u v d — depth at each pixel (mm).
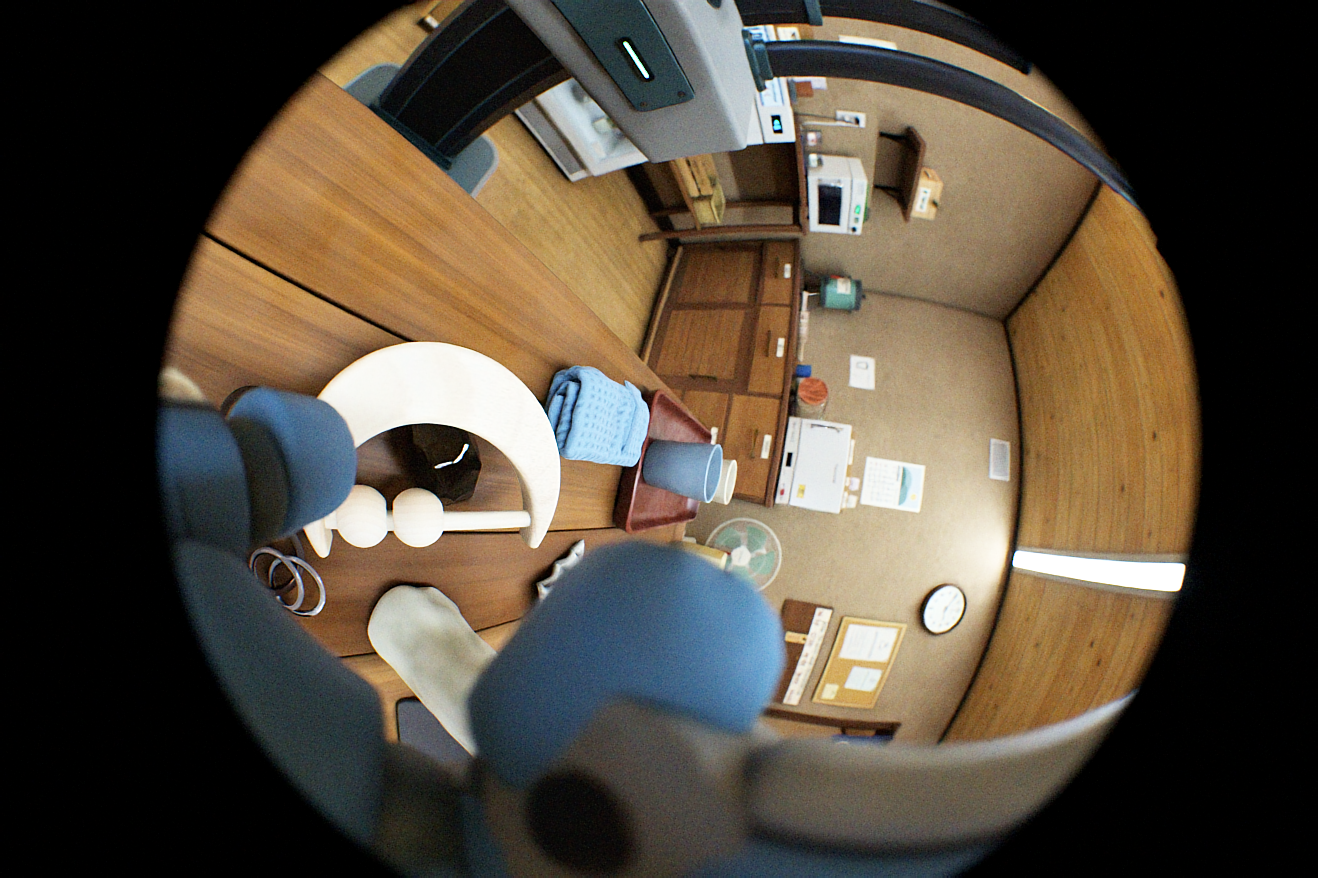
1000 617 930
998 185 505
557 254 962
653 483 323
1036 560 765
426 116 186
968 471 1242
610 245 1226
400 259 81
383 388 70
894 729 959
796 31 221
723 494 394
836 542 1444
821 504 1178
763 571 1259
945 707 907
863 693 1148
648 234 1394
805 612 1394
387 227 68
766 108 471
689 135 141
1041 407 928
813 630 1353
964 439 1283
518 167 661
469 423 98
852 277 1589
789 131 528
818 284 1768
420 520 87
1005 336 1237
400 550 102
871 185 915
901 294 1549
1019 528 1015
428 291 99
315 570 59
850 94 508
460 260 109
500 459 159
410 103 140
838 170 794
